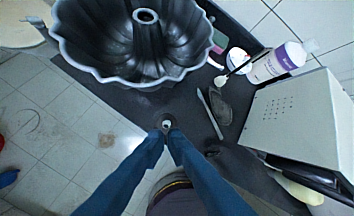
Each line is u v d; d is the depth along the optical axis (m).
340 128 0.104
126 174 0.059
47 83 0.685
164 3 0.201
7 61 0.627
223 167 0.214
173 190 0.587
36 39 0.393
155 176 0.774
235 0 0.227
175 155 0.094
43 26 0.100
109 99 0.179
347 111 0.131
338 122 0.106
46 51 0.465
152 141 0.101
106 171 0.679
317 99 0.136
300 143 0.123
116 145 0.746
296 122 0.144
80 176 0.620
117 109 0.179
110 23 0.183
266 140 0.171
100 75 0.101
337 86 0.143
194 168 0.068
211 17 0.187
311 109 0.136
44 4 0.438
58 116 0.663
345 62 0.194
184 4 0.194
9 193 0.483
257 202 0.562
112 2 0.168
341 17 0.153
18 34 0.371
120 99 0.185
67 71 0.166
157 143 0.101
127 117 0.182
